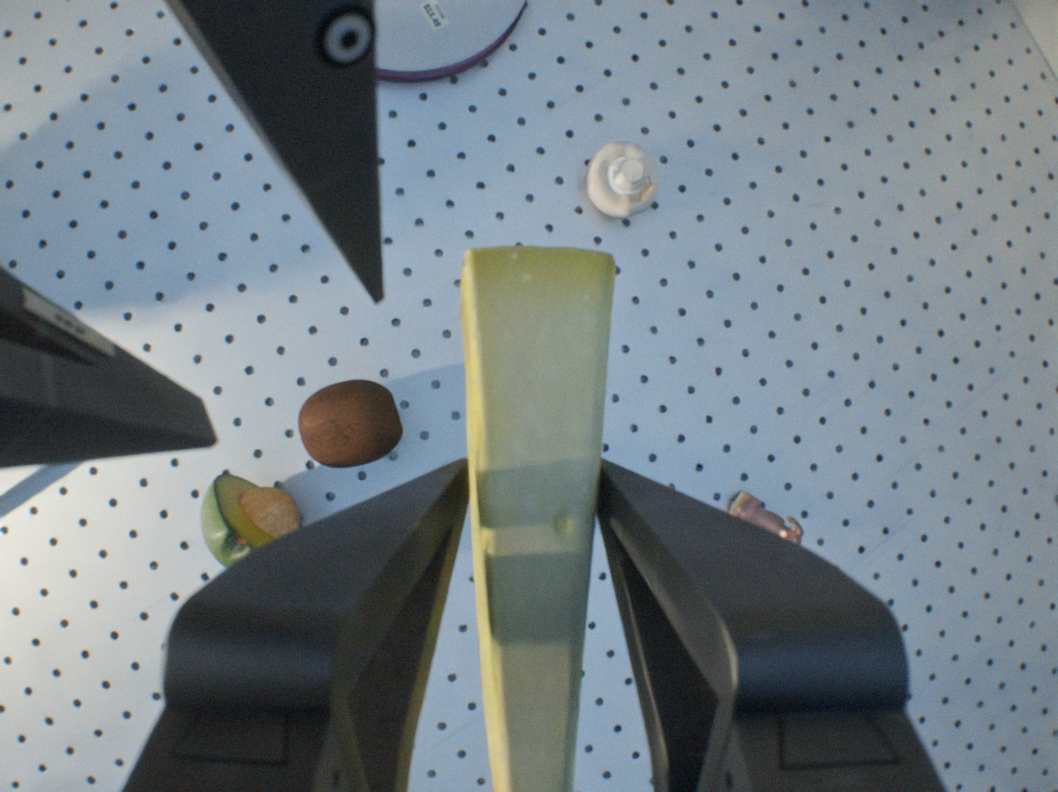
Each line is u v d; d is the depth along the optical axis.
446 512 0.123
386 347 0.455
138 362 0.088
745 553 0.088
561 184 0.480
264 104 0.056
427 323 0.458
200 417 0.091
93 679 0.426
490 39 0.450
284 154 0.061
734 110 0.488
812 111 0.497
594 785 0.465
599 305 0.134
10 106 0.431
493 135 0.467
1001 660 0.506
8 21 0.428
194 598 0.074
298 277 0.449
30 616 0.422
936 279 0.505
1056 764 0.512
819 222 0.494
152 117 0.439
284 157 0.062
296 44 0.053
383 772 0.096
